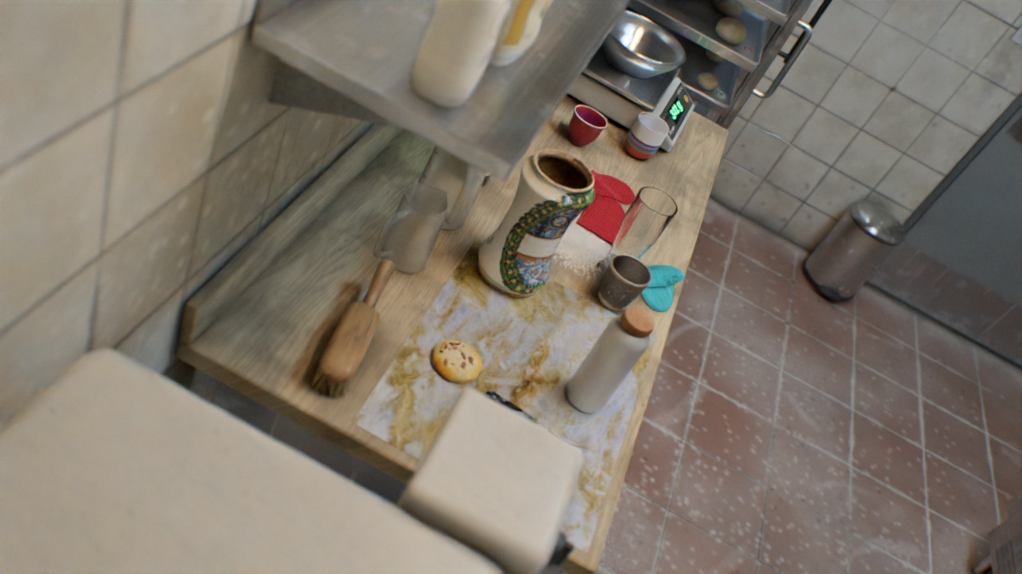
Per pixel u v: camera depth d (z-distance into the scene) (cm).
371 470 137.2
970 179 360.1
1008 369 396.3
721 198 400.0
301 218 150.3
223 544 79.5
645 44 234.0
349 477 140.0
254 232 138.7
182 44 86.9
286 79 112.1
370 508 87.6
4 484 75.8
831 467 304.0
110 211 90.9
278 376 132.1
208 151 106.1
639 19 233.0
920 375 365.4
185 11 84.2
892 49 342.4
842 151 370.7
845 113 361.6
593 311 170.7
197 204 111.4
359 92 99.3
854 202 370.3
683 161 226.4
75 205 83.8
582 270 178.5
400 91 100.6
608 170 209.3
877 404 339.8
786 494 286.3
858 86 354.0
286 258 149.5
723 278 360.0
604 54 228.2
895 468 316.9
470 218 176.3
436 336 150.1
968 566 295.5
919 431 338.0
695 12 262.3
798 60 355.7
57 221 82.3
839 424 322.2
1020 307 383.8
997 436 355.9
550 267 165.6
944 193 366.6
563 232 157.5
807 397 326.1
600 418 151.4
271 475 86.0
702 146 236.2
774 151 380.0
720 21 254.4
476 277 164.6
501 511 90.8
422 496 89.1
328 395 132.8
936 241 379.2
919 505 307.8
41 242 81.6
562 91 115.3
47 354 94.4
